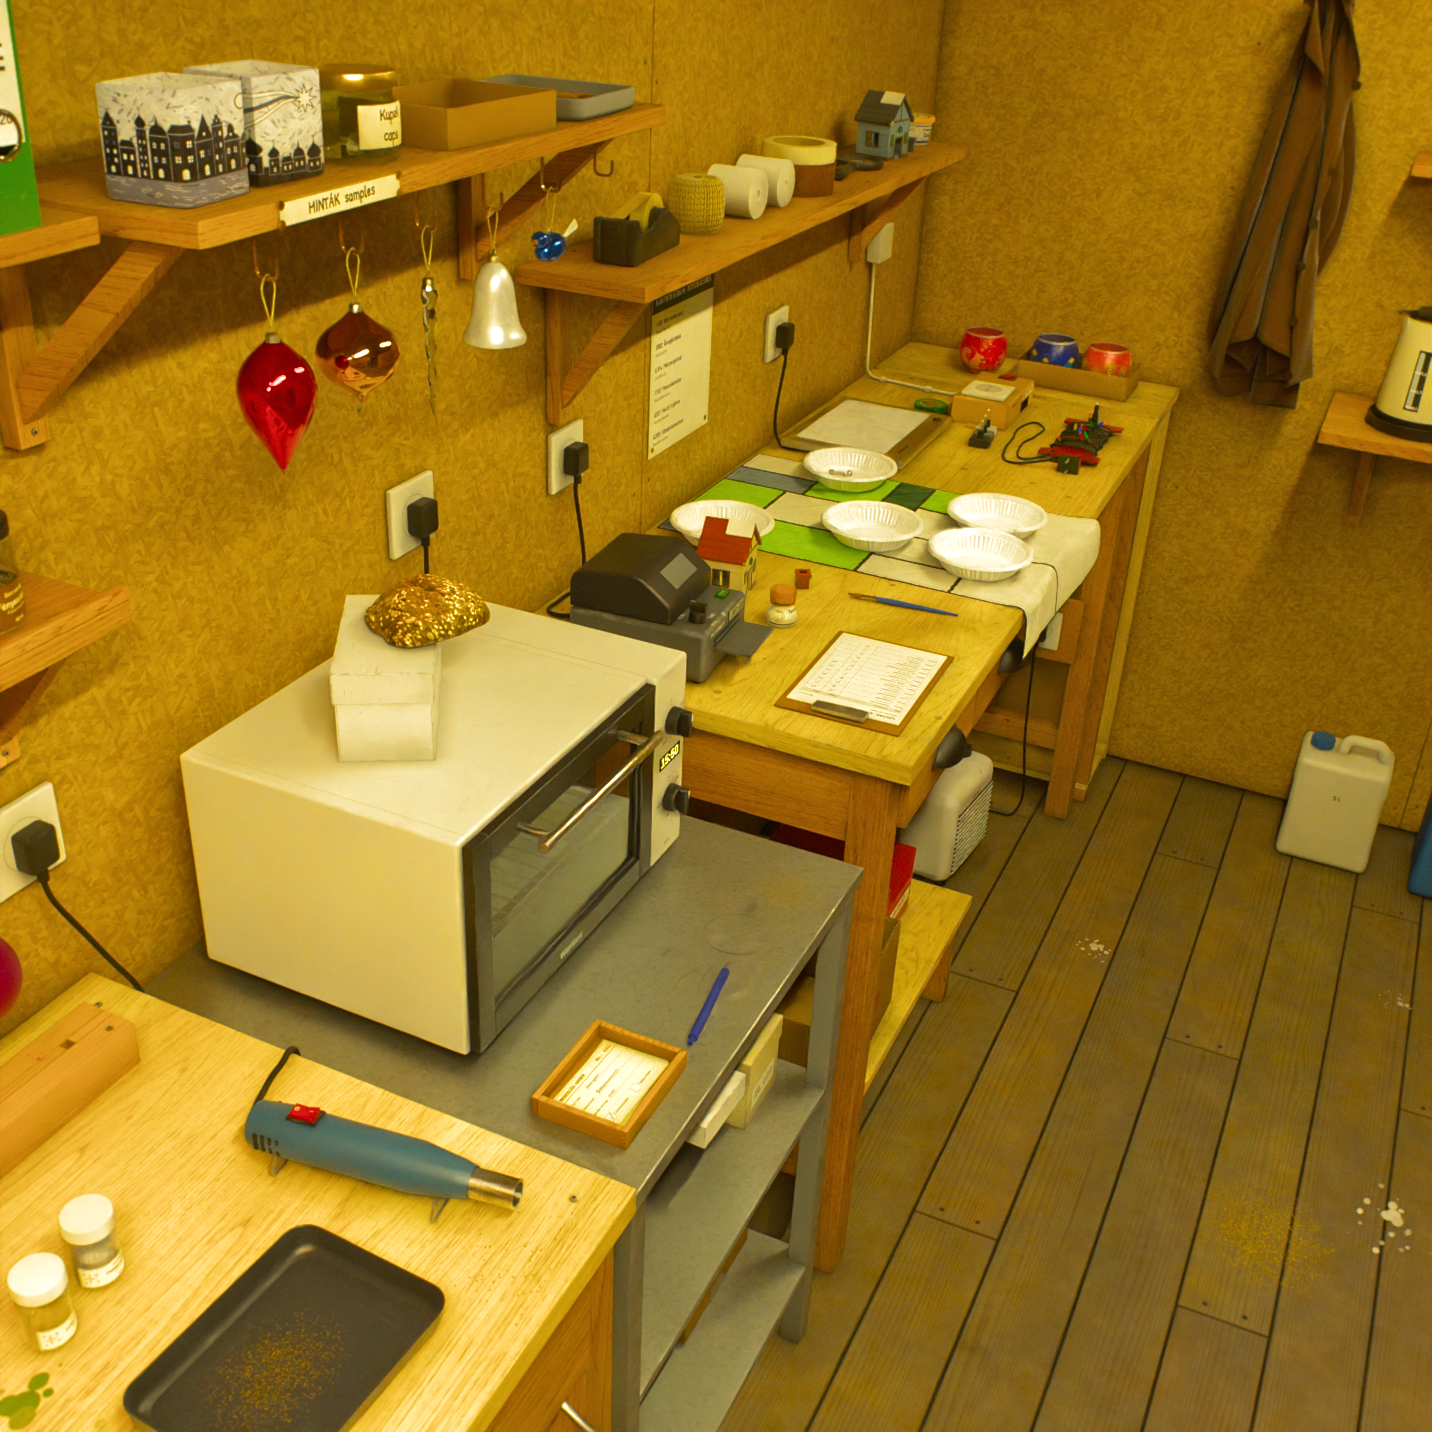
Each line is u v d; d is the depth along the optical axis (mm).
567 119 1514
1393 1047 2812
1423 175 2748
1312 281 2921
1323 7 2779
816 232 2787
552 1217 1266
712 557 2191
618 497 2320
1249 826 3451
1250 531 3317
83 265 1289
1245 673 3456
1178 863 3308
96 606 1194
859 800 1923
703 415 2524
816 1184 2041
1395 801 3432
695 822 1899
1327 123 2809
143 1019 1449
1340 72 2788
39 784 1388
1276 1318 2266
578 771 1535
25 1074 1312
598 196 2047
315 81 1191
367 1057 1508
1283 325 2946
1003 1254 2354
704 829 1886
